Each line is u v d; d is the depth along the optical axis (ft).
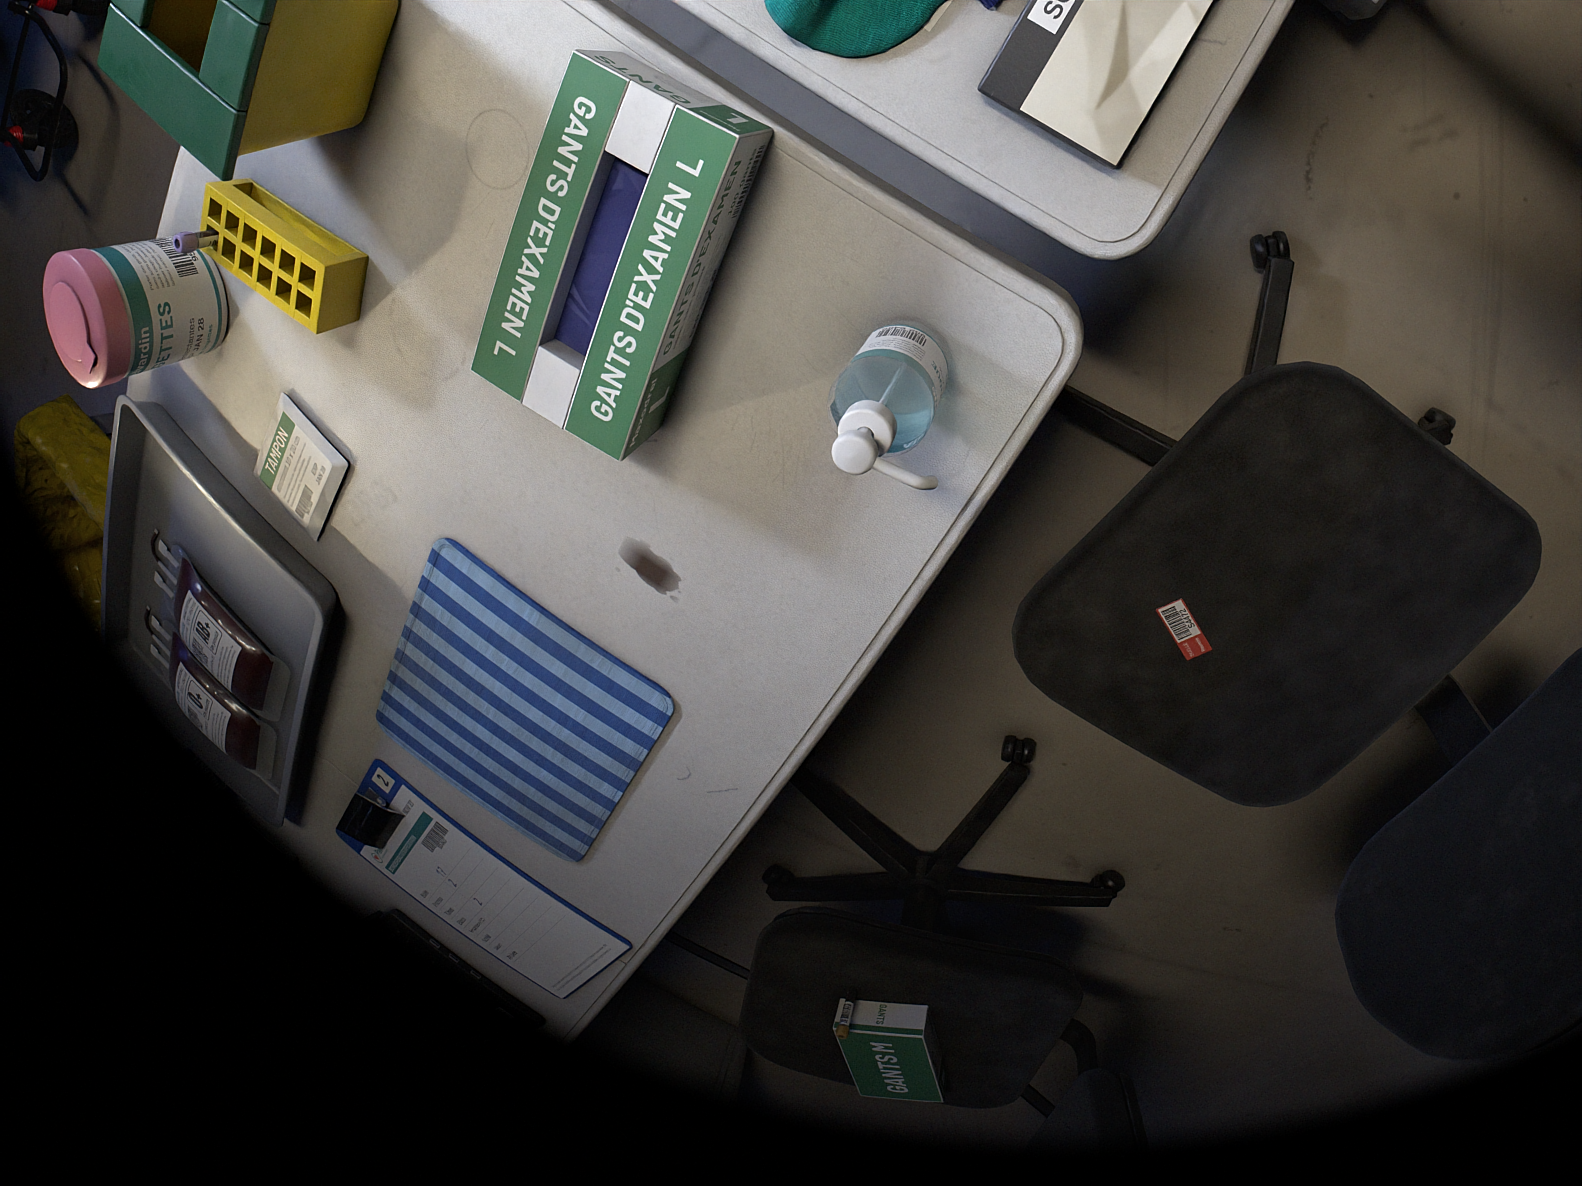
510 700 2.063
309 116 1.906
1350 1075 4.102
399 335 2.147
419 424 2.132
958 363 2.149
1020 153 2.178
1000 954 2.904
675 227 1.924
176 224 2.162
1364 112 4.595
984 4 2.181
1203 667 2.878
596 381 1.902
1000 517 4.475
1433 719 2.933
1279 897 4.283
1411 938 1.913
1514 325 4.525
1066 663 2.882
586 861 2.032
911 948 2.826
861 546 2.119
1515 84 4.600
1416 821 2.352
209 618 1.953
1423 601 2.888
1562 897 1.683
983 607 4.442
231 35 1.606
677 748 2.072
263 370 2.136
